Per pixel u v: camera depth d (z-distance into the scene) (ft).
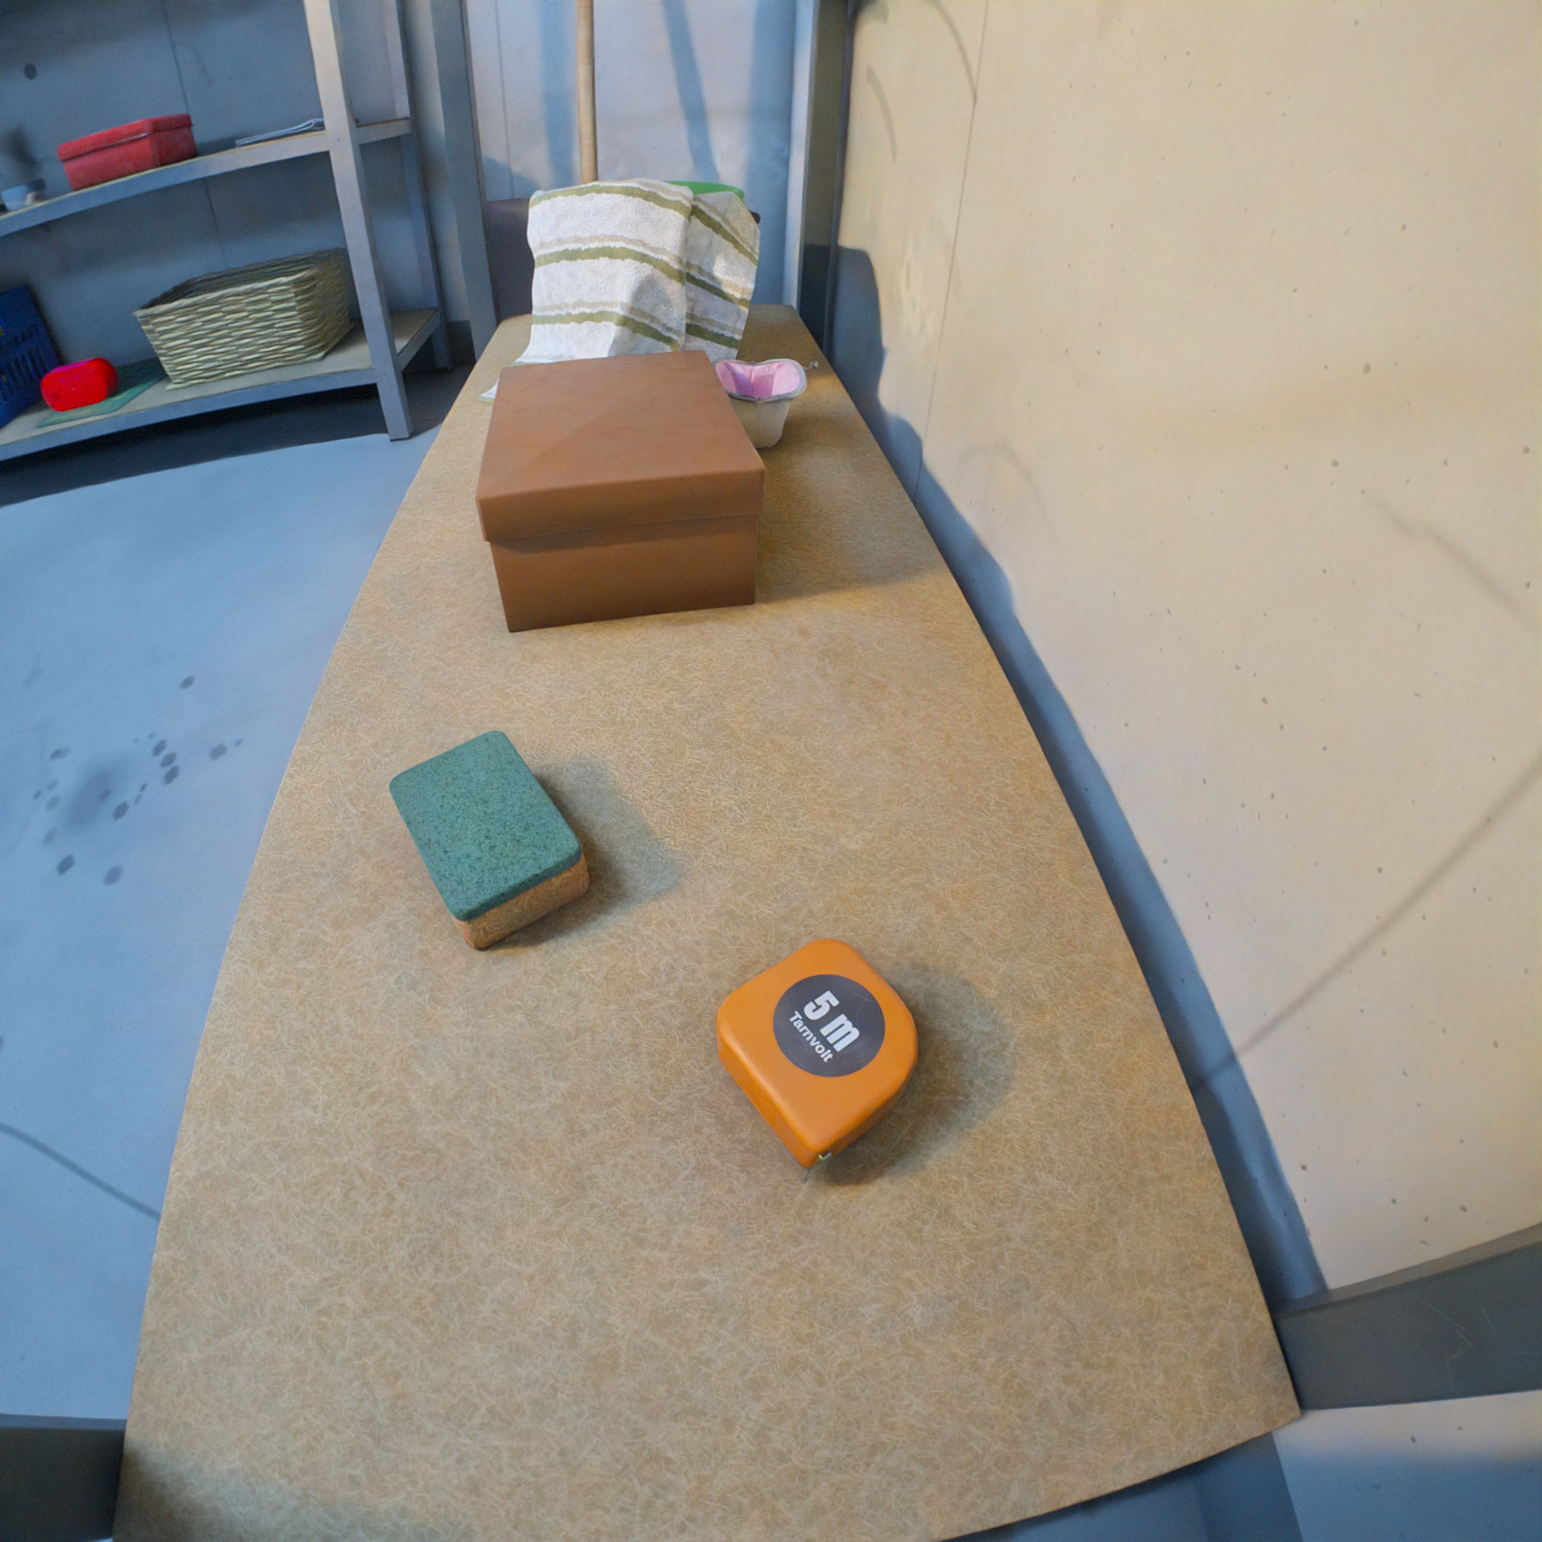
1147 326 1.174
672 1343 0.742
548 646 1.551
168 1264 0.724
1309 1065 0.935
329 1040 0.962
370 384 4.640
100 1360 1.083
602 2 3.260
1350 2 0.580
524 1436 0.658
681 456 1.449
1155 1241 0.815
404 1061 0.953
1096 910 1.160
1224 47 0.801
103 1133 1.417
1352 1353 0.613
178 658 2.613
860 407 3.154
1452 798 0.702
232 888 1.927
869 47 2.343
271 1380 0.657
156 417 3.497
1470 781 0.676
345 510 3.384
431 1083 0.936
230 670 2.565
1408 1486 0.620
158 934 1.804
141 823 2.059
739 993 0.936
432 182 3.880
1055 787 1.336
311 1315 0.717
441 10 2.176
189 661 2.600
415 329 4.060
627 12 3.322
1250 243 0.882
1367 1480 0.686
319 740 1.351
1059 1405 0.690
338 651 1.532
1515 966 0.613
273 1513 0.558
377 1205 0.819
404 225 4.041
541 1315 0.752
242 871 1.969
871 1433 0.678
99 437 4.371
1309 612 0.916
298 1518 0.560
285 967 1.031
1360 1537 0.668
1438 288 0.609
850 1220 0.846
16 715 2.373
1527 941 0.600
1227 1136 1.113
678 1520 0.609
